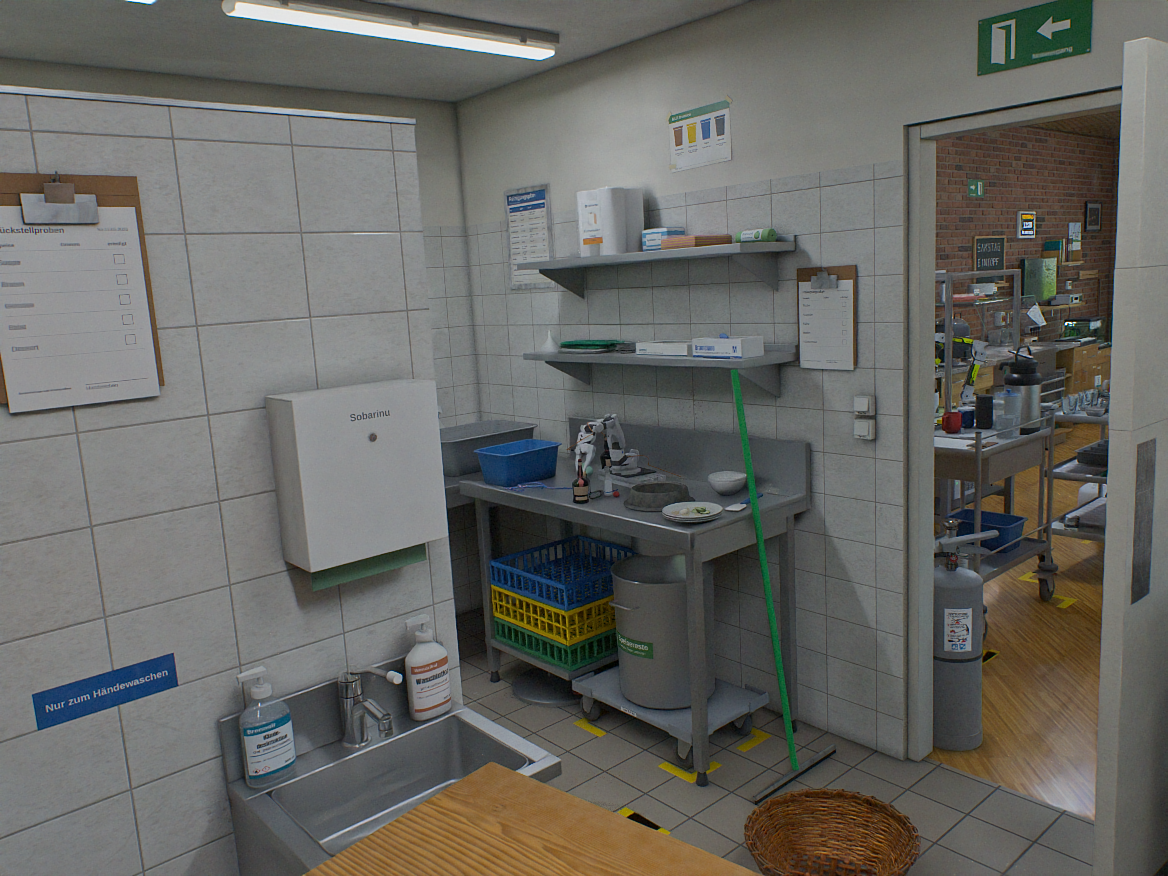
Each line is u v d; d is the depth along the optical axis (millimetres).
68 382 1379
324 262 1643
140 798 1512
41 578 1388
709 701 3287
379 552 1637
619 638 3305
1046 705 3438
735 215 3300
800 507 3198
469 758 1780
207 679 1568
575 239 3976
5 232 1309
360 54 3493
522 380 4423
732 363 3030
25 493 1364
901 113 2767
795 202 3099
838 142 2942
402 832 1192
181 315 1489
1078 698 3477
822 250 3048
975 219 8070
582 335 4037
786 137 3087
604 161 3767
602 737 3396
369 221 1693
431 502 1700
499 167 4305
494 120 4280
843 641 3225
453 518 4694
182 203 1475
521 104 4114
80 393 1391
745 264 3077
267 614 1629
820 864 2584
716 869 1080
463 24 3106
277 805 1520
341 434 1569
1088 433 8556
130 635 1480
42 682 1401
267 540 1617
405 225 1743
